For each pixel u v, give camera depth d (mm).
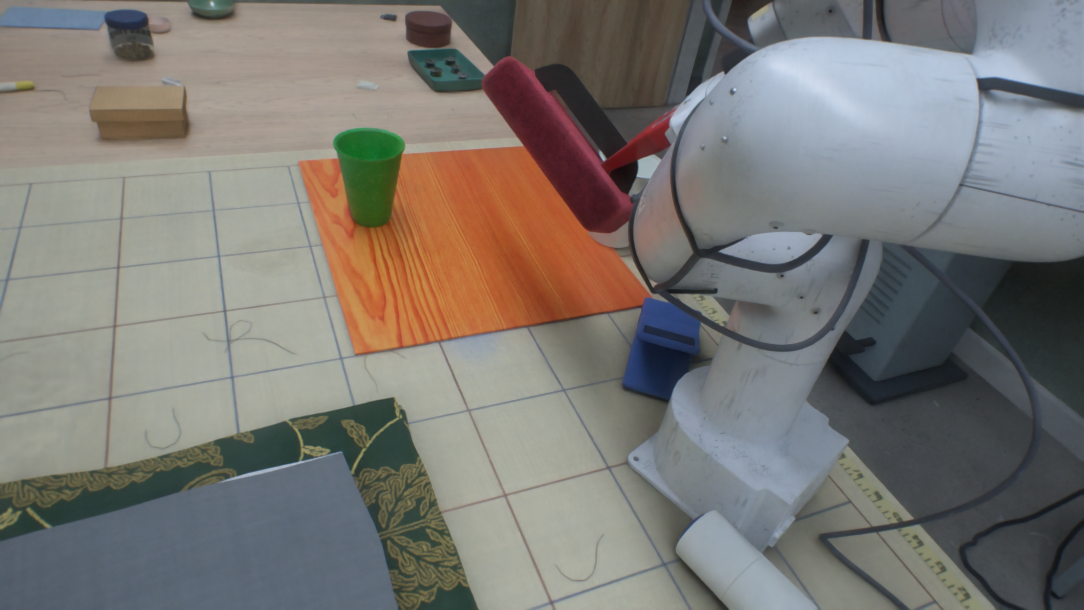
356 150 861
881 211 271
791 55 267
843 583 571
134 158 973
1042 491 1879
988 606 572
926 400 2108
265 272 785
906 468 1880
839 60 261
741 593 511
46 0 1389
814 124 258
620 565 557
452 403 668
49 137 987
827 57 262
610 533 579
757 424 550
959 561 1667
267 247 821
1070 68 252
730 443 568
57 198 843
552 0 3064
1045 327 2041
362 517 527
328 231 857
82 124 1028
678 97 3705
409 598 496
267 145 1051
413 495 563
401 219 899
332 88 1241
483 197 968
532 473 616
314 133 1100
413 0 2975
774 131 264
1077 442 1995
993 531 1724
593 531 578
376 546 511
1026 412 2117
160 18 1351
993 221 270
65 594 455
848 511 629
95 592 459
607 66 3375
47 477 531
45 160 940
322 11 1552
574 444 648
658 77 3523
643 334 676
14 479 547
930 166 258
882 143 256
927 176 260
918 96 255
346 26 1497
